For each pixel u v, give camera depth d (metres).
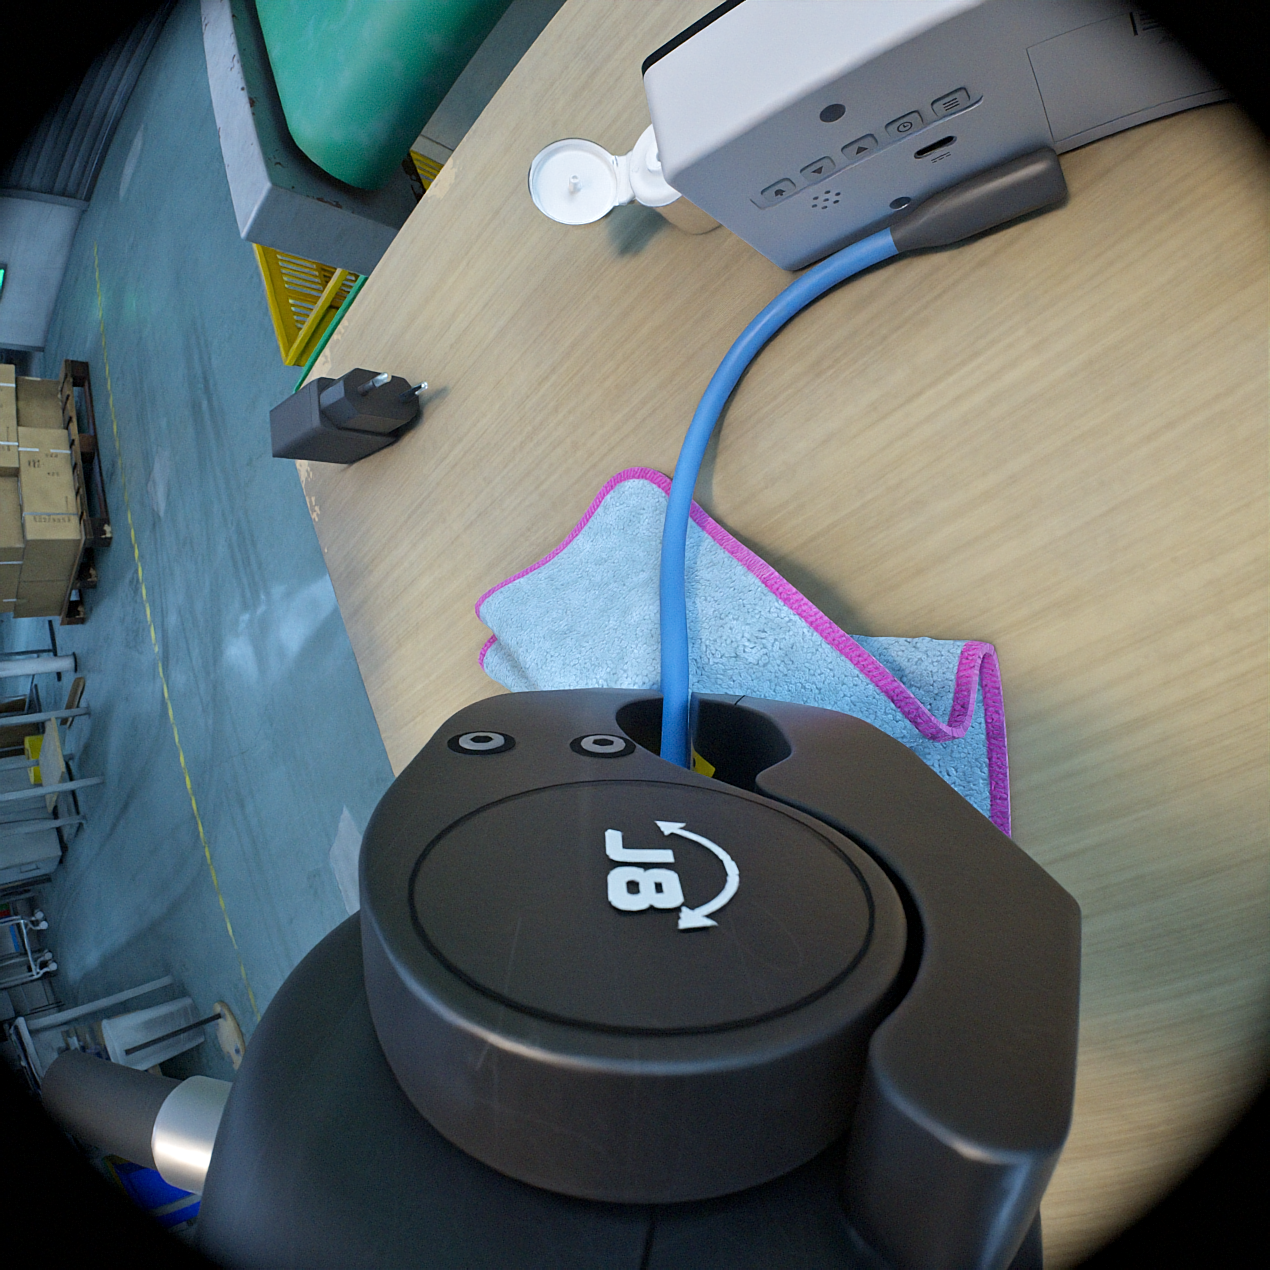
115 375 3.115
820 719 0.104
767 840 0.062
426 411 0.287
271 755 2.131
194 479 2.425
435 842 0.058
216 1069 2.939
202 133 2.358
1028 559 0.153
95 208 3.502
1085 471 0.144
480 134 0.258
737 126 0.123
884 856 0.060
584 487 0.235
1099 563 0.144
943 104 0.121
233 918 2.505
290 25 0.362
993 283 0.153
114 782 3.560
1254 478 0.124
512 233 0.249
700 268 0.201
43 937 7.106
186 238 2.444
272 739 2.117
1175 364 0.132
